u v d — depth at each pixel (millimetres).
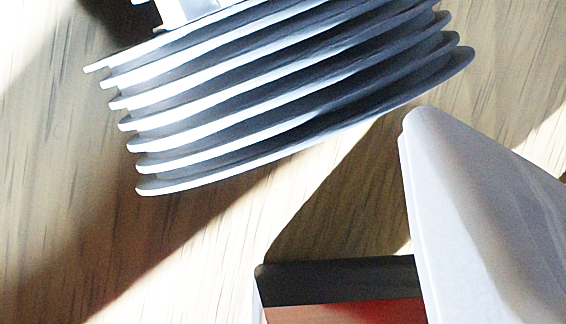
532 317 50
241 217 252
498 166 72
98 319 239
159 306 250
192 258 249
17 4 185
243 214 252
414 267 266
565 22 296
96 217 223
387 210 288
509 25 280
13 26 187
